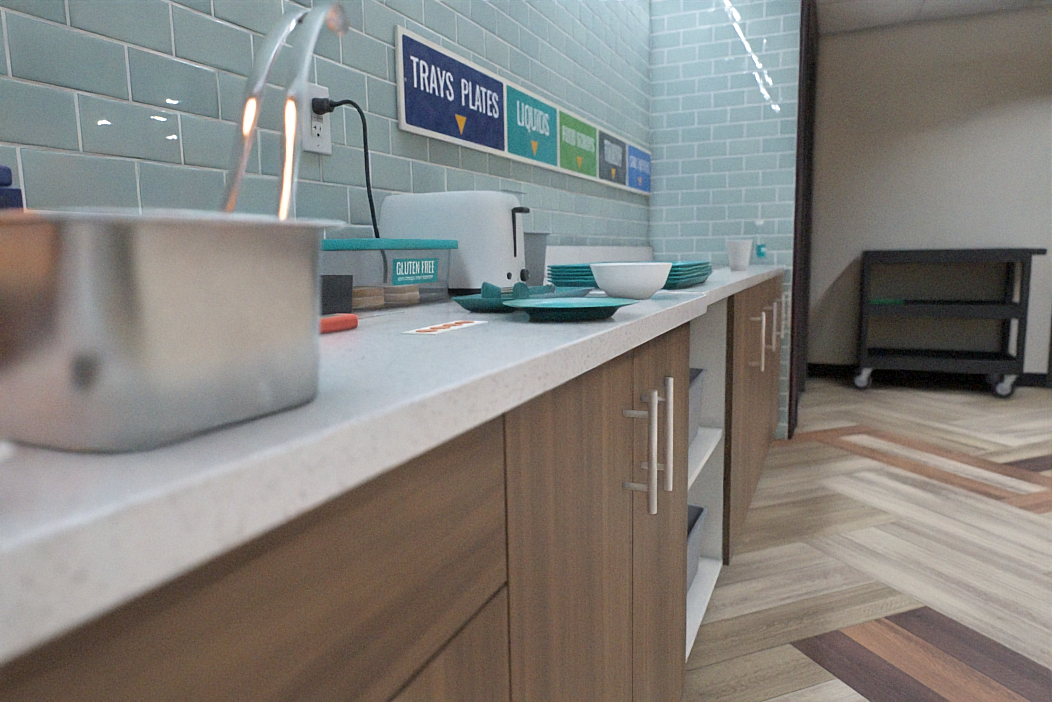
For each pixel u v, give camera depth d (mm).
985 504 2575
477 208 1242
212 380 327
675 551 1243
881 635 1721
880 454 3216
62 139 887
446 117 1717
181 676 294
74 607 223
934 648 1662
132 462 284
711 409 1883
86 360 287
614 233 3077
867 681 1540
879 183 4863
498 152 1983
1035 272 4570
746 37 3335
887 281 4920
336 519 383
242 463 286
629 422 930
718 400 1872
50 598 216
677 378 1205
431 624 480
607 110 2923
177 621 292
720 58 3393
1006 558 2130
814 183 5026
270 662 342
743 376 2065
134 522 241
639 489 902
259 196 1191
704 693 1509
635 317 860
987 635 1713
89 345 285
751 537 2319
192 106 1062
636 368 953
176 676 292
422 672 472
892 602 1880
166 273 299
